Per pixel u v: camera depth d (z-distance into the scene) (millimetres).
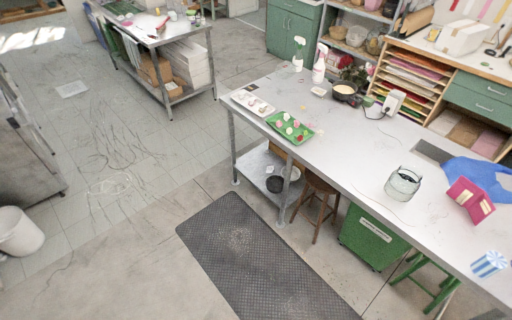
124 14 2810
